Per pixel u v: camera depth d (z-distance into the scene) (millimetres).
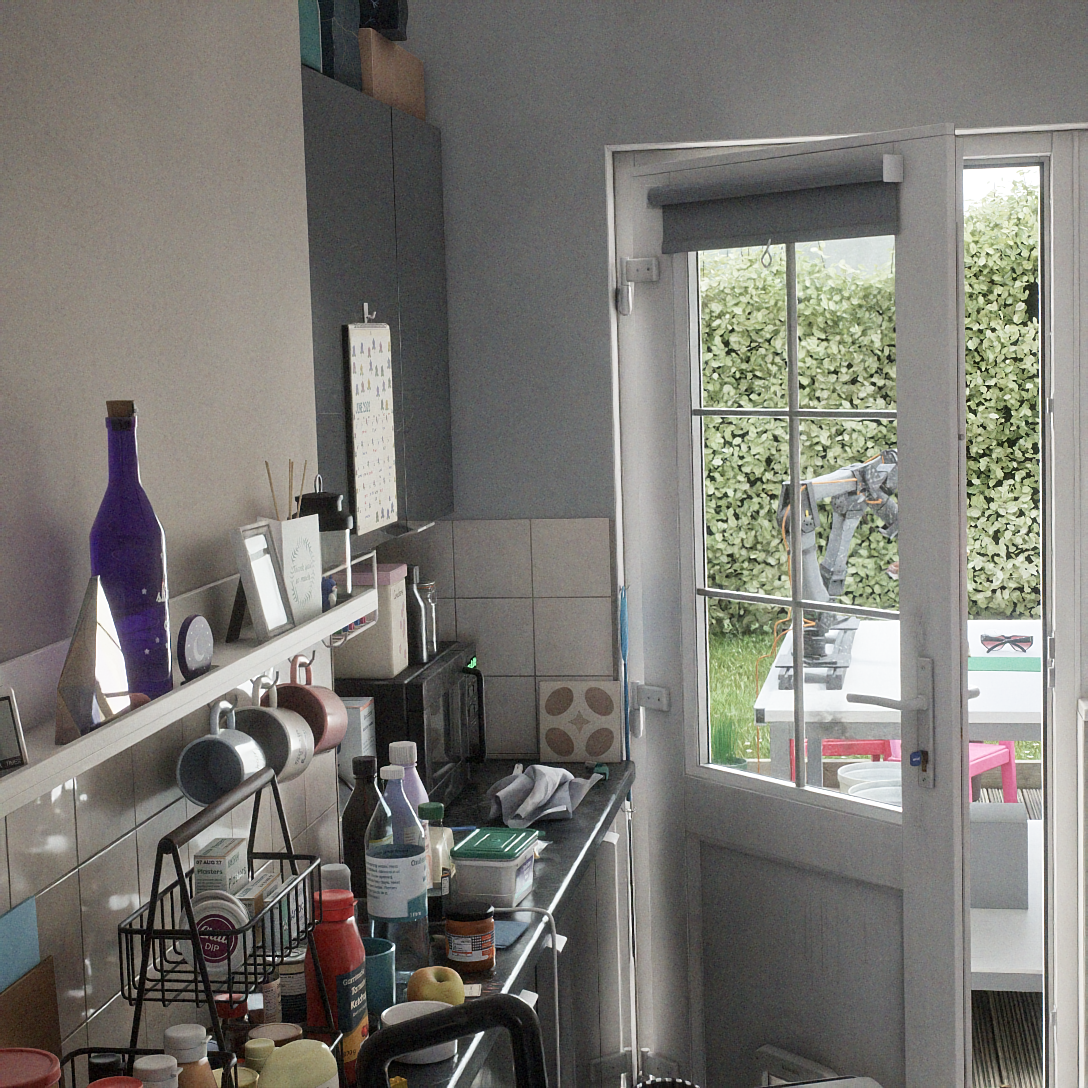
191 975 2265
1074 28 3617
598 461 3848
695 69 3739
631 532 3942
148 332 2181
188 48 2321
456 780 3565
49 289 1921
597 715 3875
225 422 2434
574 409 3845
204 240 2367
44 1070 1542
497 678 3919
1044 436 3834
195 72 2344
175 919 2217
